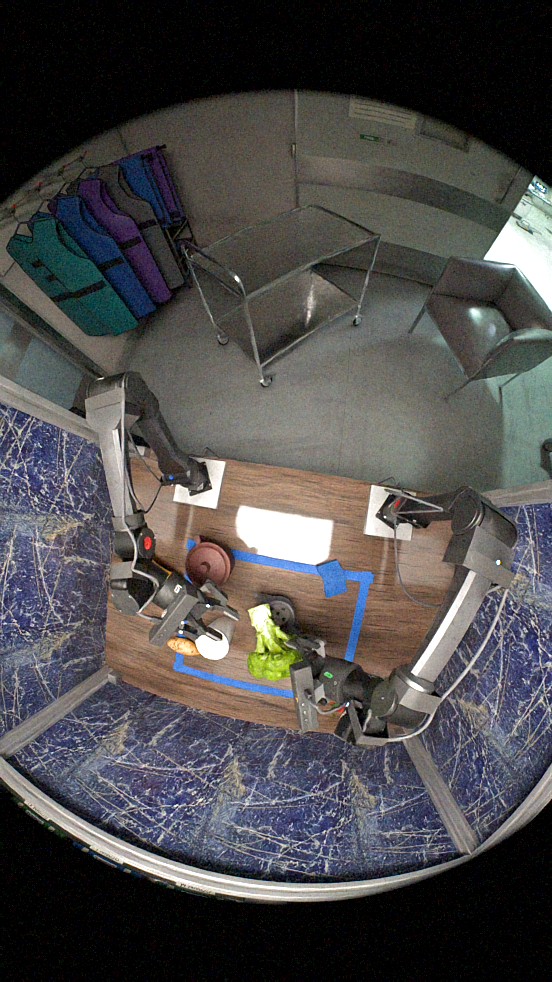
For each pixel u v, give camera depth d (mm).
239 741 554
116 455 338
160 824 236
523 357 1003
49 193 428
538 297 878
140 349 1722
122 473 330
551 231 1924
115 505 361
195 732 553
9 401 298
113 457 339
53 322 951
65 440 488
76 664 547
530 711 264
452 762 381
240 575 707
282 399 1604
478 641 491
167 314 1753
